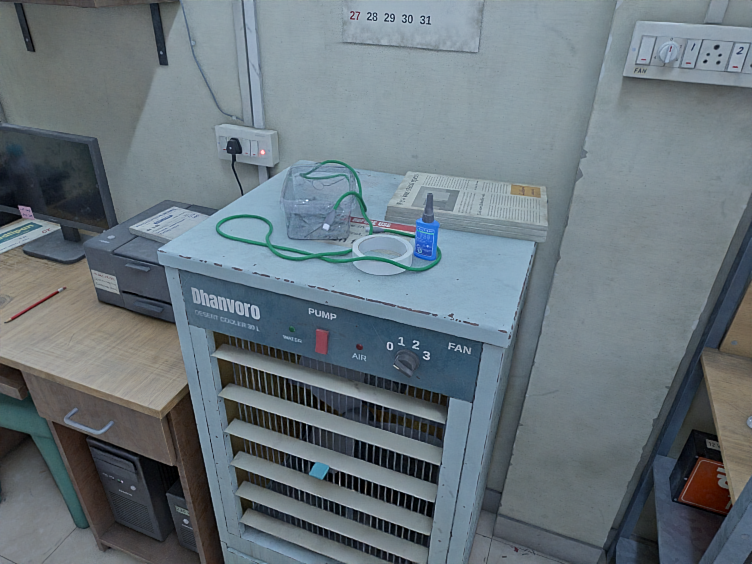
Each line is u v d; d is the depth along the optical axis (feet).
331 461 3.319
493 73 3.600
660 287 3.622
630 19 2.963
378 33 3.732
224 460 3.666
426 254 2.836
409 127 3.991
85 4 3.486
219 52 4.258
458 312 2.440
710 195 3.242
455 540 3.176
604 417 4.290
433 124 3.915
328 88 4.073
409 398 2.907
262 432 3.506
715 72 2.834
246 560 4.198
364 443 5.463
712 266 3.435
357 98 4.028
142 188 5.268
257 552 4.125
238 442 3.964
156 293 4.010
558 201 3.855
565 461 4.655
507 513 5.236
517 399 4.849
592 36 3.291
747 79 2.799
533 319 4.393
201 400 3.424
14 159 4.787
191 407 3.750
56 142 4.495
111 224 4.744
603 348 3.998
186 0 4.145
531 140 3.719
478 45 3.538
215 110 4.531
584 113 3.516
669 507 4.055
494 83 3.628
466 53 3.600
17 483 5.803
